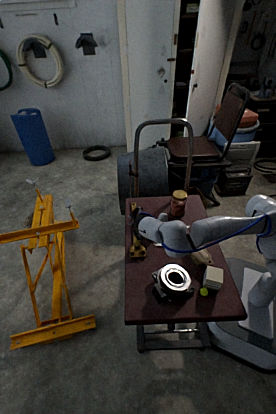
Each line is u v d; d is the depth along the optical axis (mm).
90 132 3006
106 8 2115
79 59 2402
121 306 1384
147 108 2329
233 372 1100
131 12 1783
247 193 2189
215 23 1725
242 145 1983
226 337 1019
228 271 853
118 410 1014
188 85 2222
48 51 2345
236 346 1033
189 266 879
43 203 1468
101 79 2546
